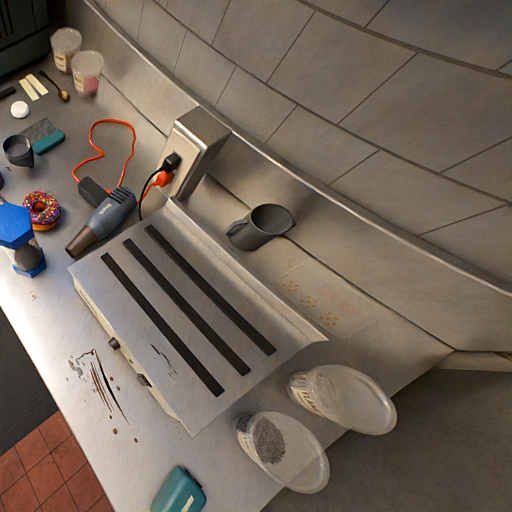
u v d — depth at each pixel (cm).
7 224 37.8
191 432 31.5
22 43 69.8
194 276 38.6
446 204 38.6
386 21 35.2
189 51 53.2
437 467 35.9
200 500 35.2
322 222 47.6
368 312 47.8
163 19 54.8
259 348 35.0
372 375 44.2
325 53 39.4
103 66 72.1
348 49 37.9
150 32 58.3
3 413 123.0
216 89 52.1
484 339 42.5
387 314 47.7
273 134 48.1
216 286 38.4
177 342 35.0
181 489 35.6
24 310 49.3
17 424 121.2
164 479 39.1
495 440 36.1
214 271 39.3
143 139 65.3
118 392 43.4
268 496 38.5
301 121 44.4
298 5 39.6
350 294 49.1
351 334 46.5
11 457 117.0
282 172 48.2
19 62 72.3
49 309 49.3
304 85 42.3
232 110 51.5
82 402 43.0
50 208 53.0
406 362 44.9
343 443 44.1
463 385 43.9
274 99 45.7
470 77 33.3
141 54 60.4
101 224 49.4
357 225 44.3
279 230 49.5
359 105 39.2
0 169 62.8
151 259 40.4
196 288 38.4
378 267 45.5
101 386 43.8
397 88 36.6
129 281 38.5
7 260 53.5
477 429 37.9
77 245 49.4
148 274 39.4
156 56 59.5
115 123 67.6
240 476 39.2
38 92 72.3
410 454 38.4
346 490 38.1
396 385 43.7
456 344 44.9
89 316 48.6
